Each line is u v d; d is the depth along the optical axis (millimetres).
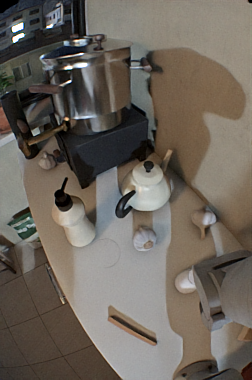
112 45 274
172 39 290
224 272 163
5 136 550
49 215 476
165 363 276
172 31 273
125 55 305
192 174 495
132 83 512
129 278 391
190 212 486
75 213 333
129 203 454
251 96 234
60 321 972
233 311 105
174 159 536
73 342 895
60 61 264
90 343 902
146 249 405
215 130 351
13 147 751
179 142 477
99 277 391
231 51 207
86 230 393
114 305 356
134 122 458
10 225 990
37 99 690
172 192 522
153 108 496
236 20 144
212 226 463
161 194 436
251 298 78
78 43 270
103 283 383
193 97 353
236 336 296
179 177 553
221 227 461
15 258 1197
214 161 399
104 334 317
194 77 316
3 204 939
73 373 748
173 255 421
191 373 240
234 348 277
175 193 520
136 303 359
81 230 379
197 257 417
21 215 1098
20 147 323
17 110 441
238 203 386
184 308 350
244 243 416
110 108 381
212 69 268
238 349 273
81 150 419
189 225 465
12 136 566
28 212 1022
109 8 344
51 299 1054
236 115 285
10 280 1094
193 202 504
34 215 474
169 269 402
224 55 225
